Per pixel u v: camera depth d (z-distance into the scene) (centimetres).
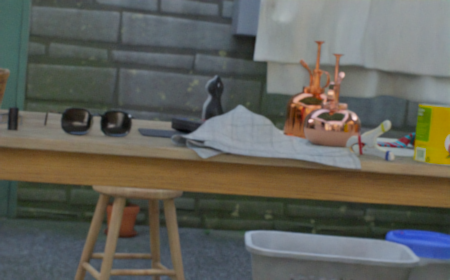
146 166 168.1
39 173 165.2
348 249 368.2
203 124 179.2
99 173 166.8
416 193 176.6
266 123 178.5
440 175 172.9
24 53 496.8
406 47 305.5
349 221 534.0
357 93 303.9
